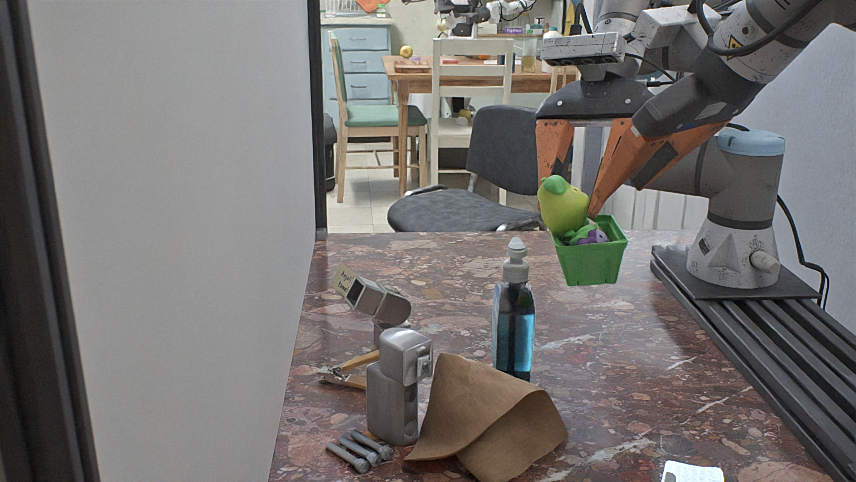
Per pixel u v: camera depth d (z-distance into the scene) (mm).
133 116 360
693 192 1146
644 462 814
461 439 782
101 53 318
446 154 5121
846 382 898
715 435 861
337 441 845
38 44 258
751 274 1115
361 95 5799
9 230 205
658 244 1423
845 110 1464
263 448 753
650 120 676
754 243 1113
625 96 878
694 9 710
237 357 620
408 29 6254
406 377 792
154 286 391
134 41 362
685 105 672
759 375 951
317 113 1371
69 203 283
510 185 3064
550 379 971
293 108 1068
